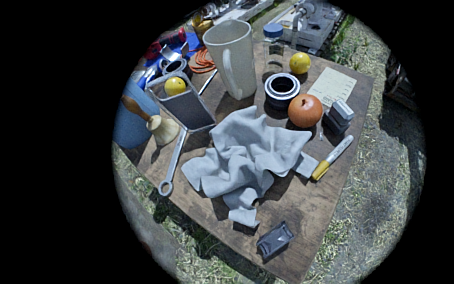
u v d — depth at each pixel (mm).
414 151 1156
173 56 481
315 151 320
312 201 281
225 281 882
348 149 317
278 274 235
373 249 897
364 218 992
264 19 2139
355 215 1006
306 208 277
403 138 1213
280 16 1670
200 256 955
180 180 311
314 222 266
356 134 330
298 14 1193
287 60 441
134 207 1099
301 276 231
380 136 1234
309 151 321
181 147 339
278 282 872
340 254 914
